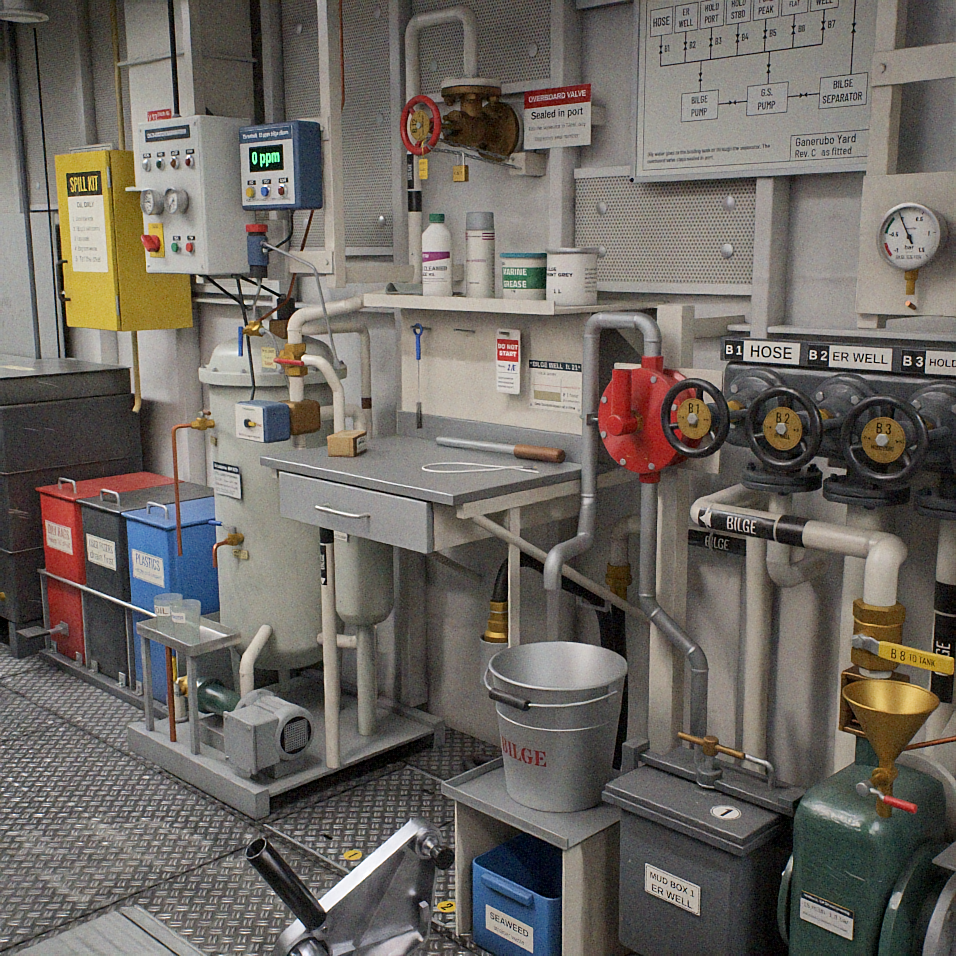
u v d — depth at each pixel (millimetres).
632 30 2654
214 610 3500
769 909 1999
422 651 3421
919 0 2210
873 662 1860
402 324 2906
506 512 2478
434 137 2667
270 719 2897
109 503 3652
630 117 2689
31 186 4659
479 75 2950
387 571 3113
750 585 2402
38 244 4593
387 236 3267
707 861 1945
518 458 2635
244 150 2857
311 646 3231
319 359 2839
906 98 2250
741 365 2153
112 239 3661
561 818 2226
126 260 3701
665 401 2023
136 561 3512
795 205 2436
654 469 2334
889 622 1844
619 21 2675
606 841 2229
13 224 4714
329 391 3172
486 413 2747
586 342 2439
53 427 3969
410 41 2898
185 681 3258
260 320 3007
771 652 2624
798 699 2593
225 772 2967
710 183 2533
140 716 3509
